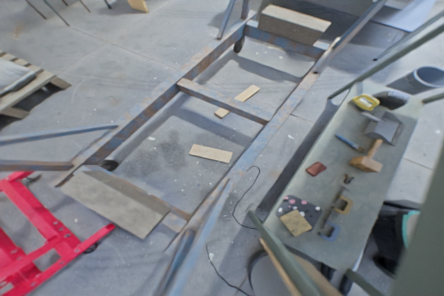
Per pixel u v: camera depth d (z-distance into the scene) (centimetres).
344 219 59.2
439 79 83.2
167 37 121.8
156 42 119.8
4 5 132.6
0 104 85.7
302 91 73.4
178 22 127.8
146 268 70.9
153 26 125.9
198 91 73.9
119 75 108.5
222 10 133.7
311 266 46.4
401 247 57.2
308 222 58.5
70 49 116.3
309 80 75.7
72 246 63.5
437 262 18.3
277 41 92.4
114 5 134.3
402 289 19.1
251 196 82.1
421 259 19.5
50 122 95.5
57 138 92.0
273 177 85.6
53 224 66.7
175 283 23.9
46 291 67.7
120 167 86.5
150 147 90.7
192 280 69.6
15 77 84.2
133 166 86.8
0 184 70.5
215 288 68.7
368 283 46.9
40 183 83.1
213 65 112.6
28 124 94.8
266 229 53.9
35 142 90.9
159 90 72.7
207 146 91.3
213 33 123.9
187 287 68.7
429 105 102.9
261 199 81.6
